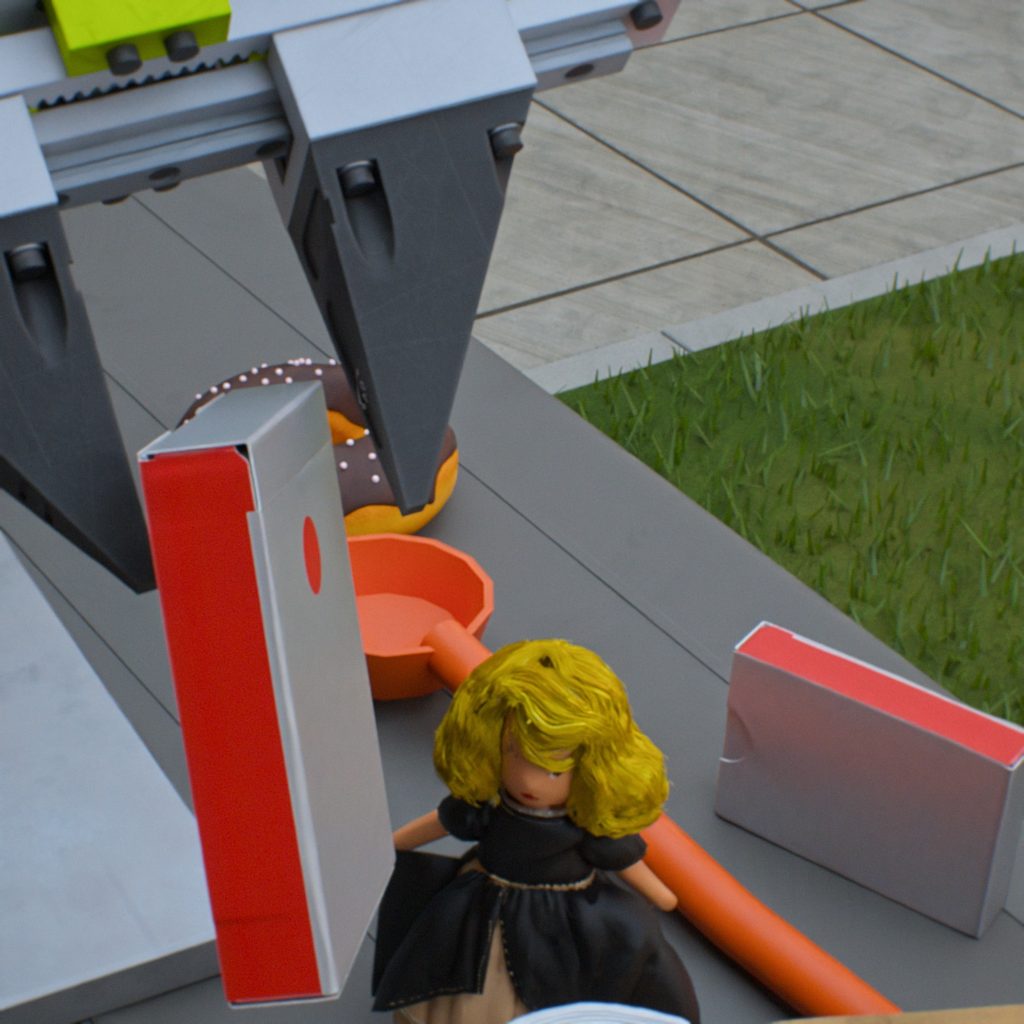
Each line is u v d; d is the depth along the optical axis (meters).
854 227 2.473
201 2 0.405
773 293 2.343
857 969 0.714
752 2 2.995
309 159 0.419
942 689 0.835
